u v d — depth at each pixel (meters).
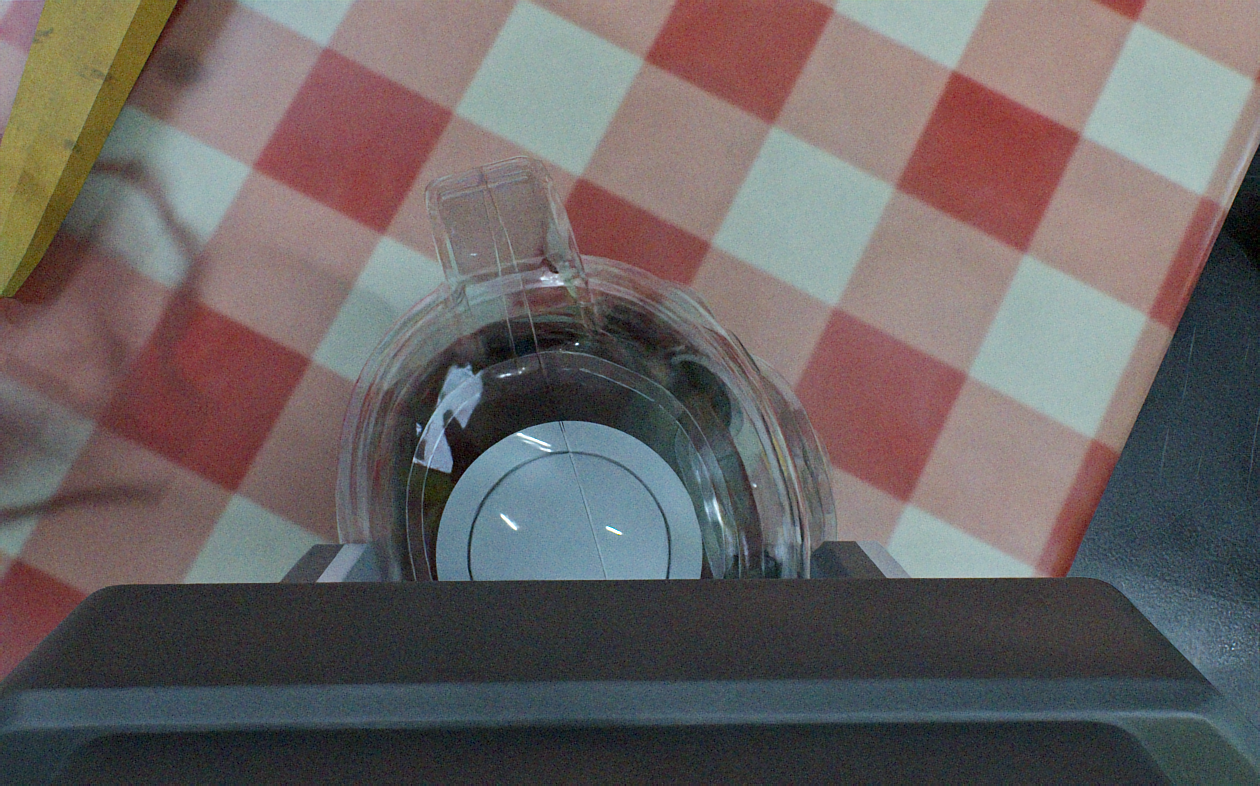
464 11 0.369
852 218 0.368
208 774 0.102
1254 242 0.689
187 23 0.363
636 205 0.364
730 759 0.104
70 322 0.347
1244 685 0.651
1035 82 0.379
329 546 0.191
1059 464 0.361
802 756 0.105
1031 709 0.111
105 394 0.343
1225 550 0.661
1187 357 0.676
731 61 0.373
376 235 0.357
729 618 0.123
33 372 0.344
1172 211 0.375
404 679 0.111
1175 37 0.384
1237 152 0.380
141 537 0.339
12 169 0.332
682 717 0.109
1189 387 0.673
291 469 0.345
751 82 0.372
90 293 0.349
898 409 0.360
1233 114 0.381
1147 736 0.111
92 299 0.347
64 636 0.119
